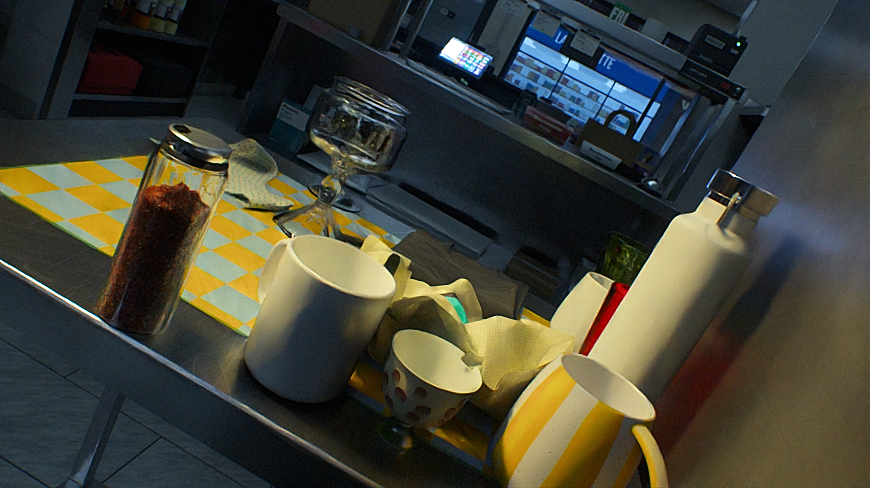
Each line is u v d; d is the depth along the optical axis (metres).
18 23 2.975
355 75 2.642
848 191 0.533
